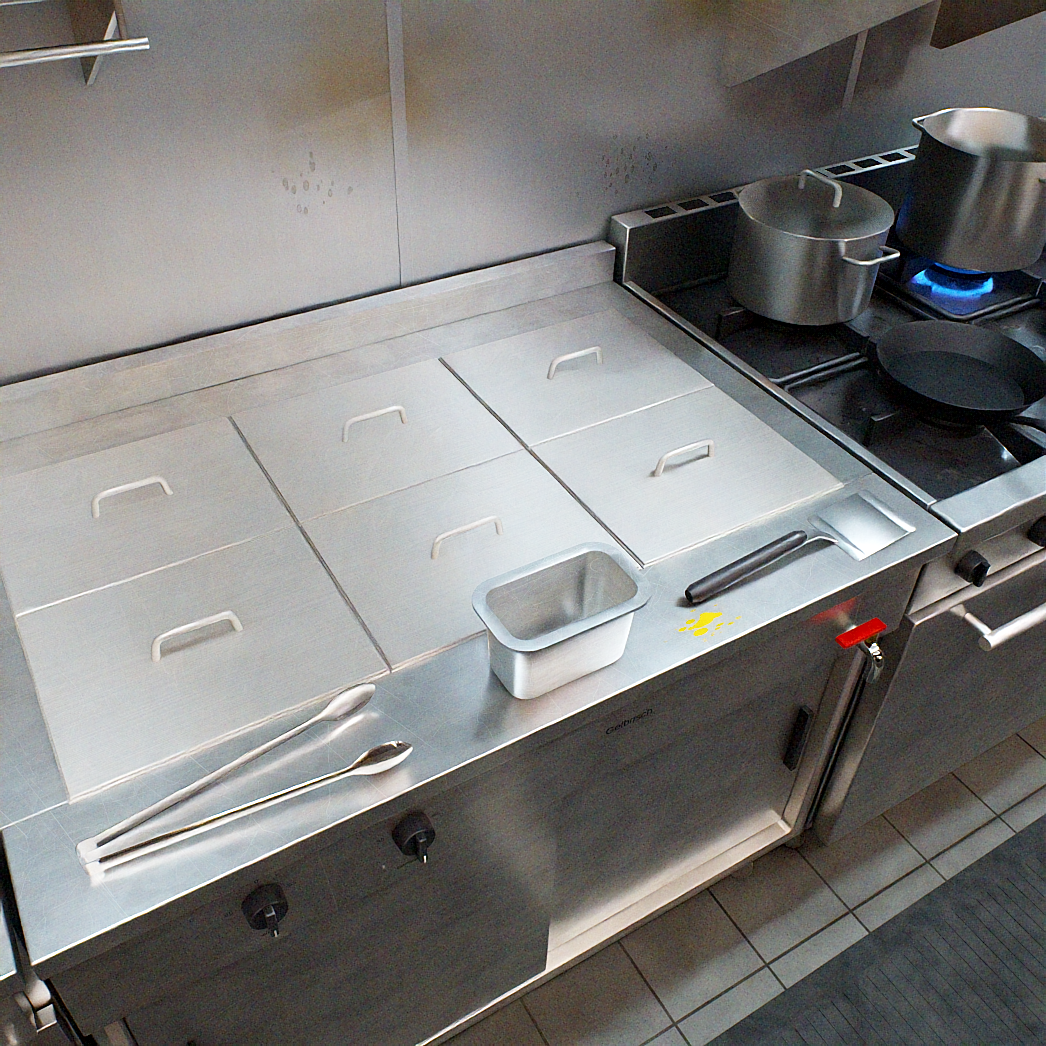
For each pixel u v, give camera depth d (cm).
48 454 133.9
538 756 110.7
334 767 97.7
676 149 172.2
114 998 96.0
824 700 156.2
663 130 168.4
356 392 145.7
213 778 95.1
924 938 179.6
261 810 93.8
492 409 143.5
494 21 142.2
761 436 140.2
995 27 175.6
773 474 133.7
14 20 113.0
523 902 137.9
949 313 175.1
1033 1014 169.9
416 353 155.6
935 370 153.7
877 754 162.3
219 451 134.2
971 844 195.3
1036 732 216.4
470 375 150.0
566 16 147.4
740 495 130.1
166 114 126.9
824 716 157.4
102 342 139.7
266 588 115.0
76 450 134.7
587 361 153.9
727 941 179.2
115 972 93.7
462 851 121.1
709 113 171.4
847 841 195.1
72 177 125.5
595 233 173.6
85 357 139.6
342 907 114.3
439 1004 142.9
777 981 174.0
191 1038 113.8
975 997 171.8
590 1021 168.0
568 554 106.9
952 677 159.7
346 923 116.8
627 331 161.0
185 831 90.1
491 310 165.7
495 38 143.7
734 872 188.0
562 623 111.7
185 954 97.8
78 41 115.0
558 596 108.8
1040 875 189.5
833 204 159.2
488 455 135.2
